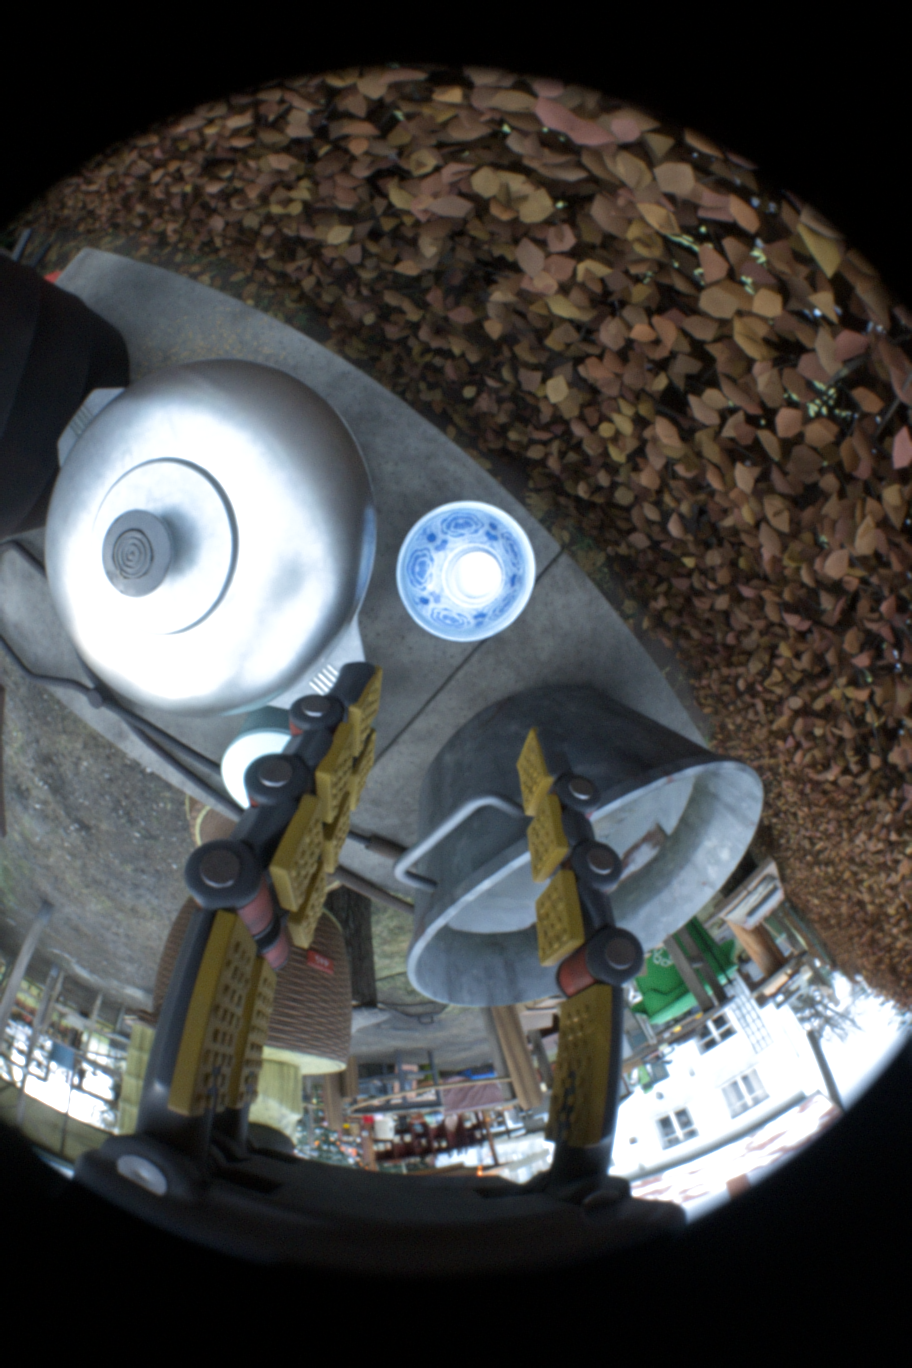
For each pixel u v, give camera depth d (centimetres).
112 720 36.3
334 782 8.7
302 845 6.7
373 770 43.4
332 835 9.7
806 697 41.3
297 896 6.7
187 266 42.8
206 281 47.0
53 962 159.8
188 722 37.9
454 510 28.1
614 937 6.3
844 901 63.1
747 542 32.7
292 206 18.5
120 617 18.6
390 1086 269.7
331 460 18.8
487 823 26.3
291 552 19.7
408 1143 247.7
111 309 17.4
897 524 10.3
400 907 52.3
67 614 18.5
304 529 19.4
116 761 94.3
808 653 34.1
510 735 34.1
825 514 19.1
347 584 22.2
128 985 169.4
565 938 6.6
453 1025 229.2
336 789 8.7
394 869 24.3
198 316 21.1
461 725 42.5
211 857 5.7
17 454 13.1
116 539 14.9
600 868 7.9
